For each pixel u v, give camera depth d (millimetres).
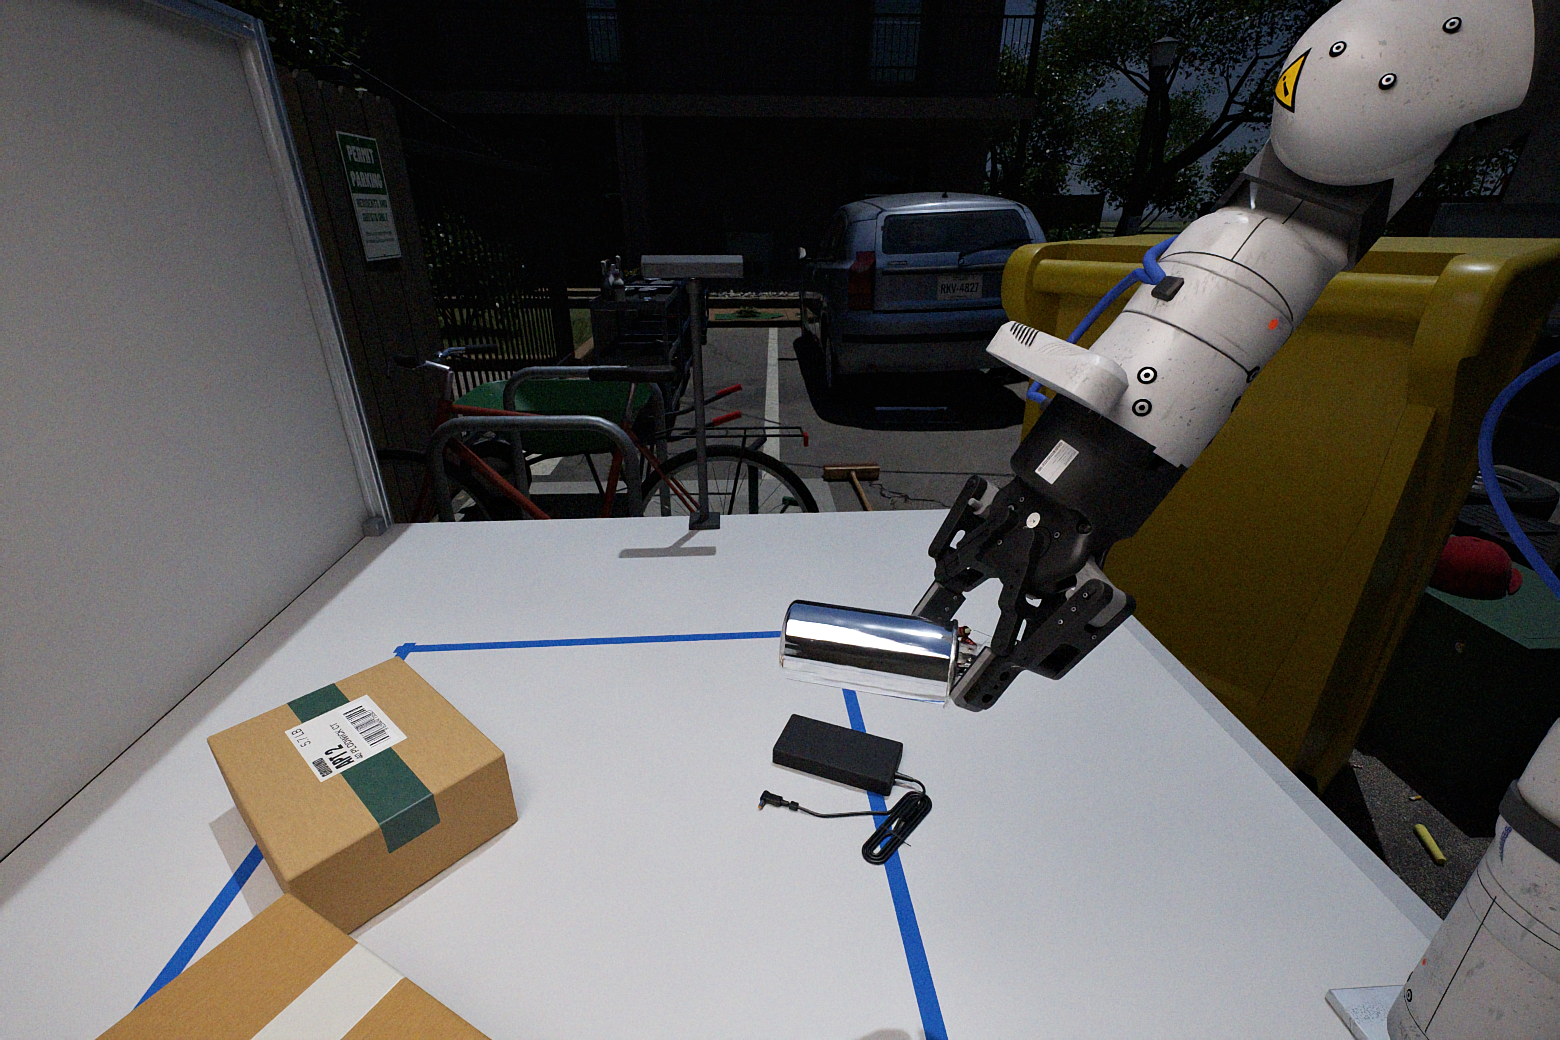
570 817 692
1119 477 329
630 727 812
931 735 801
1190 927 589
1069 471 337
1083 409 336
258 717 694
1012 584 361
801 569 1172
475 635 987
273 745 658
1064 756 771
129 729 784
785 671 409
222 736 670
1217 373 313
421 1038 381
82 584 732
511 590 1104
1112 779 741
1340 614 1323
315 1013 393
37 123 701
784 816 693
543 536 1287
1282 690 1443
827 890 618
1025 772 749
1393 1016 505
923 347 4662
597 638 980
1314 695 1398
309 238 1096
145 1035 384
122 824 685
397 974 413
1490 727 1660
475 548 1241
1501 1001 426
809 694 868
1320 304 1139
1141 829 681
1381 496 1225
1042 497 373
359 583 1123
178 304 869
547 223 5649
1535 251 1096
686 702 853
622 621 1021
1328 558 1331
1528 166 5938
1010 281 1533
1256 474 1388
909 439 4492
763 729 809
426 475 2127
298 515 1092
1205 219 319
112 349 775
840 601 1076
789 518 1367
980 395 5576
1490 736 1672
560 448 3126
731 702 854
